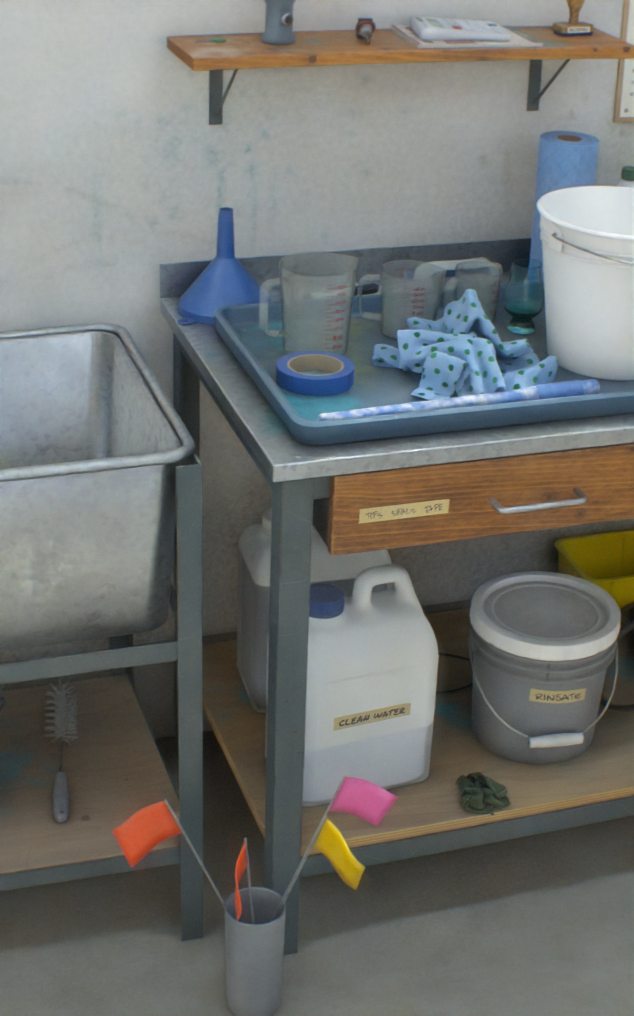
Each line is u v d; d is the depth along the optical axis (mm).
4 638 2392
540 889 2843
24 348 2699
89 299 2804
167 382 2915
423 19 2697
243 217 2821
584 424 2393
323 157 2815
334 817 2663
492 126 2880
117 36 2618
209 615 3152
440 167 2886
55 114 2646
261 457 2298
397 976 2643
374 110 2803
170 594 2595
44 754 2826
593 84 2899
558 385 2429
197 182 2769
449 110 2843
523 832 2715
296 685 2447
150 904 2783
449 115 2847
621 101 2925
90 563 2372
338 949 2698
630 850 2941
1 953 2659
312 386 2430
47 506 2305
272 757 2509
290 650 2416
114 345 2703
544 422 2395
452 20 2702
